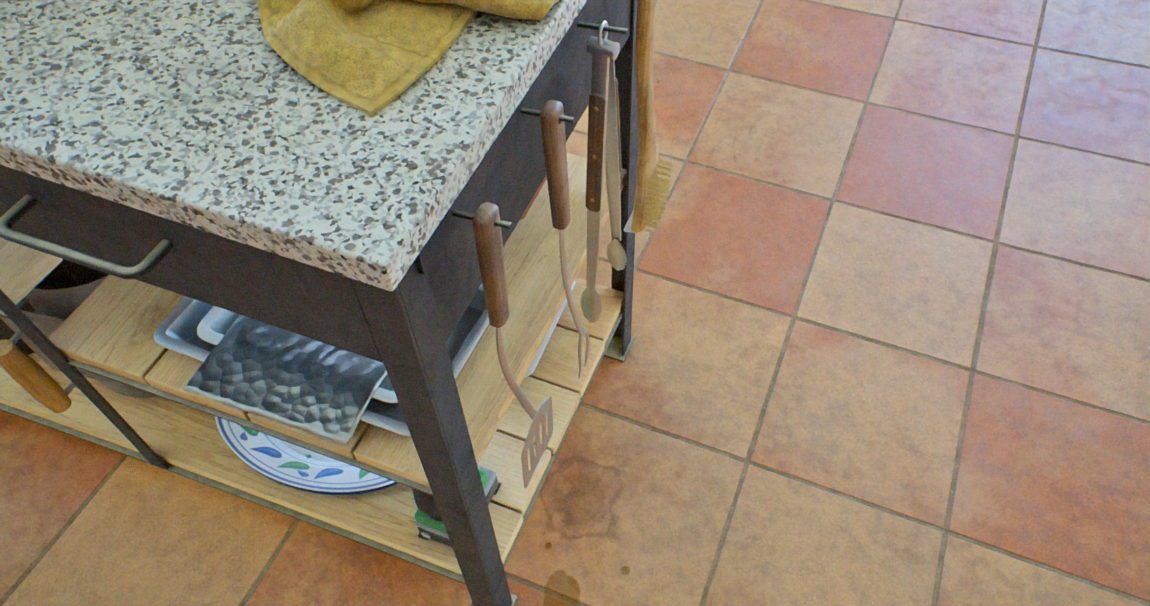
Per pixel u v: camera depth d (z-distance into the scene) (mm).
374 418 995
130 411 1369
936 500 1453
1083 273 1729
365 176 633
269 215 611
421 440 871
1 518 1442
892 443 1513
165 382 1059
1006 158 1914
